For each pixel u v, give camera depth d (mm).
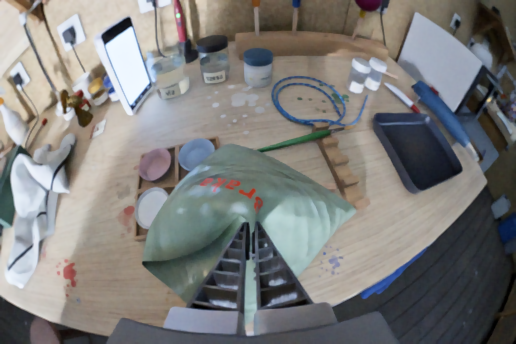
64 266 153
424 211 215
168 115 302
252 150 210
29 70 230
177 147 249
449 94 389
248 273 125
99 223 196
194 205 124
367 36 527
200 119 295
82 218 195
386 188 236
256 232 112
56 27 213
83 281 150
